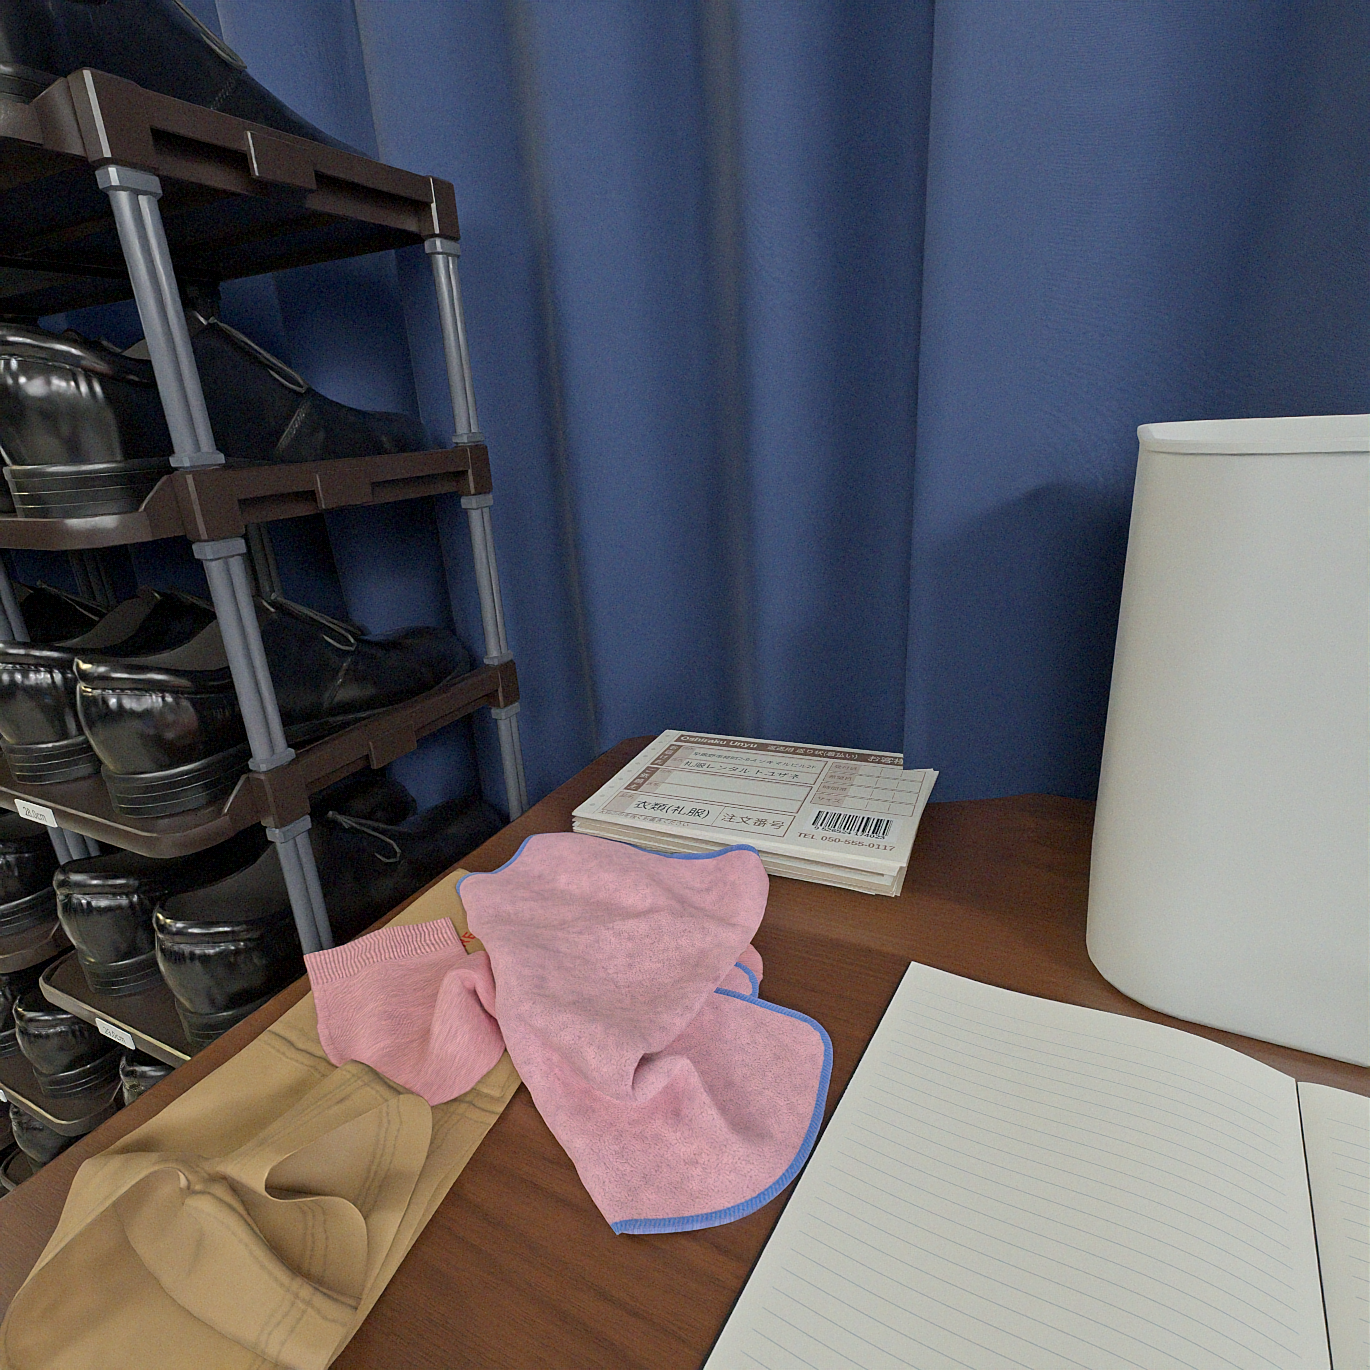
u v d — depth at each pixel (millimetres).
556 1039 317
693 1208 275
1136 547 322
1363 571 264
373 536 777
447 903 448
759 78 466
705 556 657
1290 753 292
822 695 606
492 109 612
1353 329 390
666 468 627
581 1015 323
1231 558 281
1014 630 509
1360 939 301
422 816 750
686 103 552
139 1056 688
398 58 590
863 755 566
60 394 413
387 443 591
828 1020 359
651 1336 240
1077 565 503
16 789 544
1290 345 421
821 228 500
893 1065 330
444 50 592
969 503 480
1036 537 490
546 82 527
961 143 418
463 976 355
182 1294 243
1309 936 309
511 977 346
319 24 656
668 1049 341
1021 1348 226
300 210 528
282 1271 240
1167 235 449
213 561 449
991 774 542
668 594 658
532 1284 256
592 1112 308
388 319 738
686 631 676
